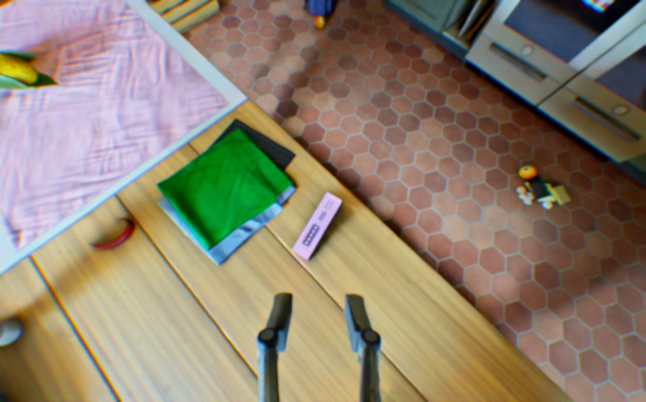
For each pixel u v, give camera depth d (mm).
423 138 1446
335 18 1744
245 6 1759
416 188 1342
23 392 273
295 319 304
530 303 1169
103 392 275
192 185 346
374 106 1511
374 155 1401
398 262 330
